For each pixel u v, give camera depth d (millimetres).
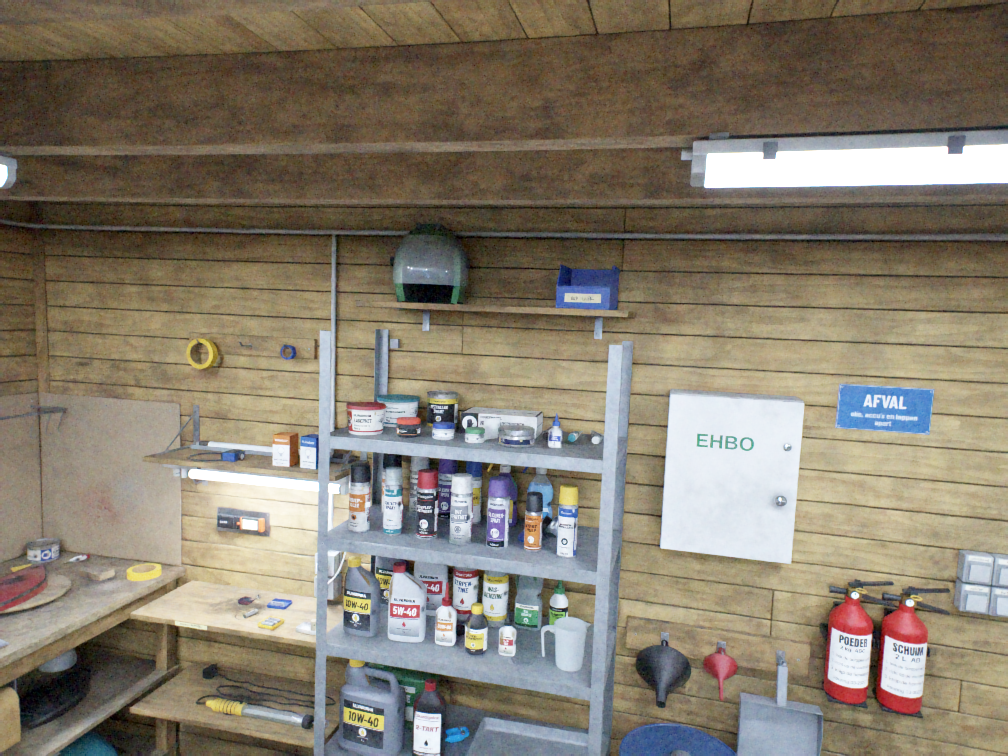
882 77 1066
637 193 1748
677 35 1131
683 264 2064
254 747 2612
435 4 1078
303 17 1150
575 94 1179
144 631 2685
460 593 2188
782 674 2026
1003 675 1964
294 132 1313
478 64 1215
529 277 2182
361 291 2328
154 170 2085
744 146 1118
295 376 2421
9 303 2559
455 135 1237
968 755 2006
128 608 2383
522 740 2190
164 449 2571
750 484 1932
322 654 2031
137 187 2105
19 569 2526
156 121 1383
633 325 2117
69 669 2584
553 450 1876
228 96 1339
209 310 2479
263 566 2527
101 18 774
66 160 2156
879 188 1615
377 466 2357
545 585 2269
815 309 1987
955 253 1890
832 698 1963
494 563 1874
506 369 2231
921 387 1942
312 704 2399
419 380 2311
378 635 2087
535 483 2150
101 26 1238
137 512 2628
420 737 2061
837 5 1038
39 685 2476
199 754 2676
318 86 1292
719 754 2021
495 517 1935
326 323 2372
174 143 1378
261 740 2601
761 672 2125
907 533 1986
